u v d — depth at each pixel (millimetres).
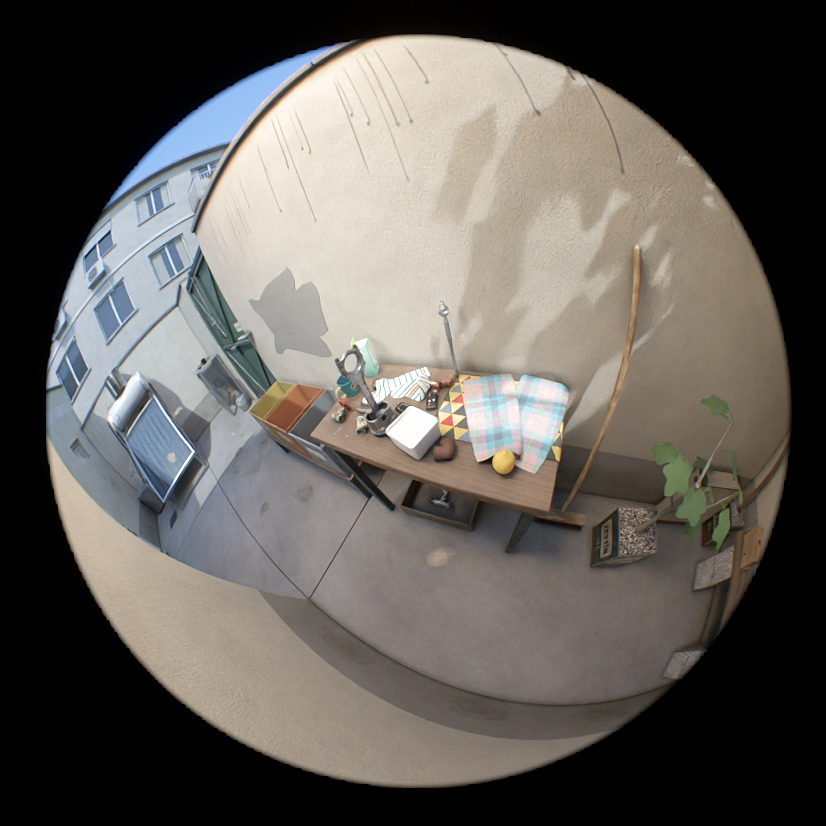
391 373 988
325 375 1446
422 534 1250
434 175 395
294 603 867
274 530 1467
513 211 401
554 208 342
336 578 1141
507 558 1020
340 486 1637
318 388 1534
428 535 1237
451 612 889
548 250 438
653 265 281
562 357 648
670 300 303
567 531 1001
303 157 391
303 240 706
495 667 596
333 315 987
